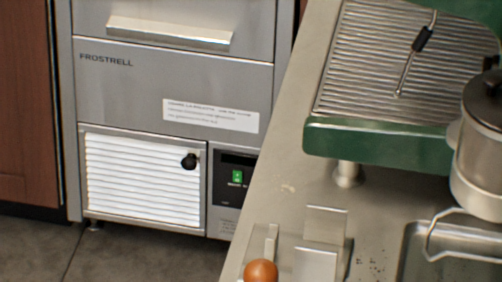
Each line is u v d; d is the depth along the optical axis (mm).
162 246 3143
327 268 1746
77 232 3170
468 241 1829
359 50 1966
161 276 3071
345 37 1988
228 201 2980
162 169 2968
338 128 1833
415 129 1819
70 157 2997
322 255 1735
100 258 3109
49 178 3025
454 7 1687
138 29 2718
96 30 2781
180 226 3053
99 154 2977
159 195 3012
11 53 2851
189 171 2960
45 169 3012
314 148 1860
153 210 3047
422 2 1692
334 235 1817
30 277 3057
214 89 2811
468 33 2004
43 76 2860
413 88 1900
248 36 2716
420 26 2014
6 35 2826
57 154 3000
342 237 1816
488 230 1822
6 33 2823
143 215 3060
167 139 2913
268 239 1773
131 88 2852
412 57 1810
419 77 1920
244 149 2890
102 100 2886
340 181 1925
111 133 2934
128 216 3072
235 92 2805
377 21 2020
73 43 2813
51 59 2850
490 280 1775
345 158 1859
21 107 2921
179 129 2891
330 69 1928
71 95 2894
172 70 2803
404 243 1818
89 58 2827
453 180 1648
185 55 2775
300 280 1768
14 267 3079
